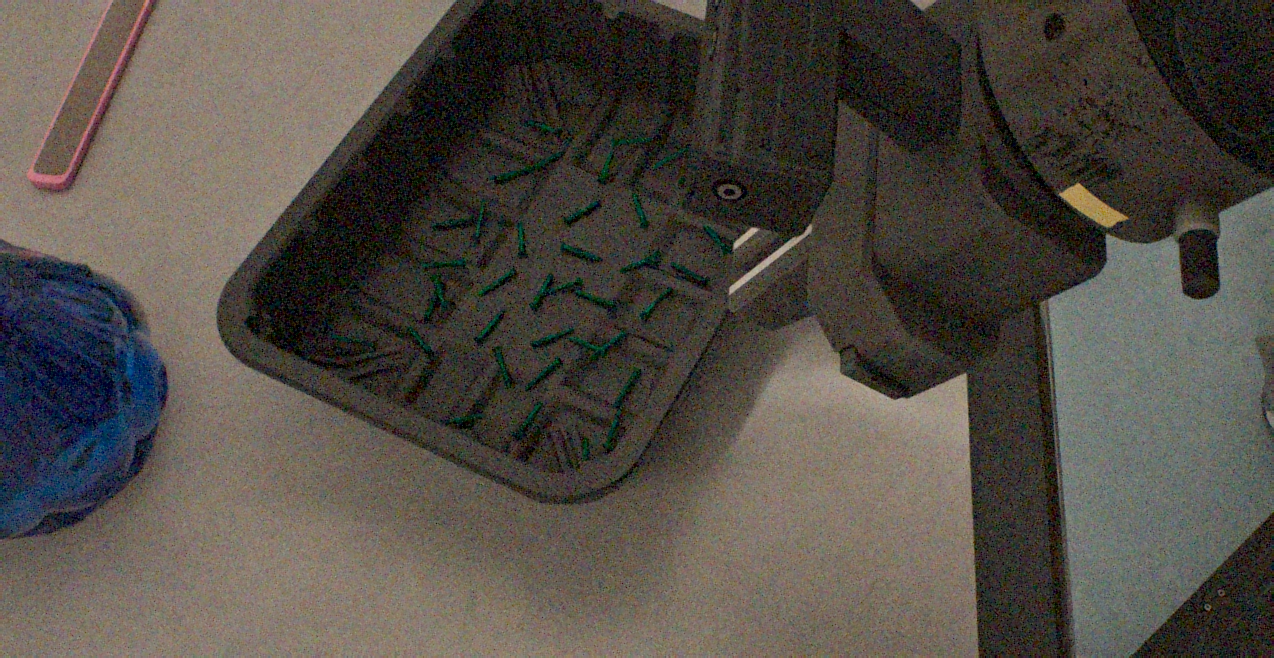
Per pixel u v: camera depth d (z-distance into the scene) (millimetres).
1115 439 1510
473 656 553
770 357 619
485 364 612
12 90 691
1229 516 1467
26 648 554
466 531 579
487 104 676
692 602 564
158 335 624
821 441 599
